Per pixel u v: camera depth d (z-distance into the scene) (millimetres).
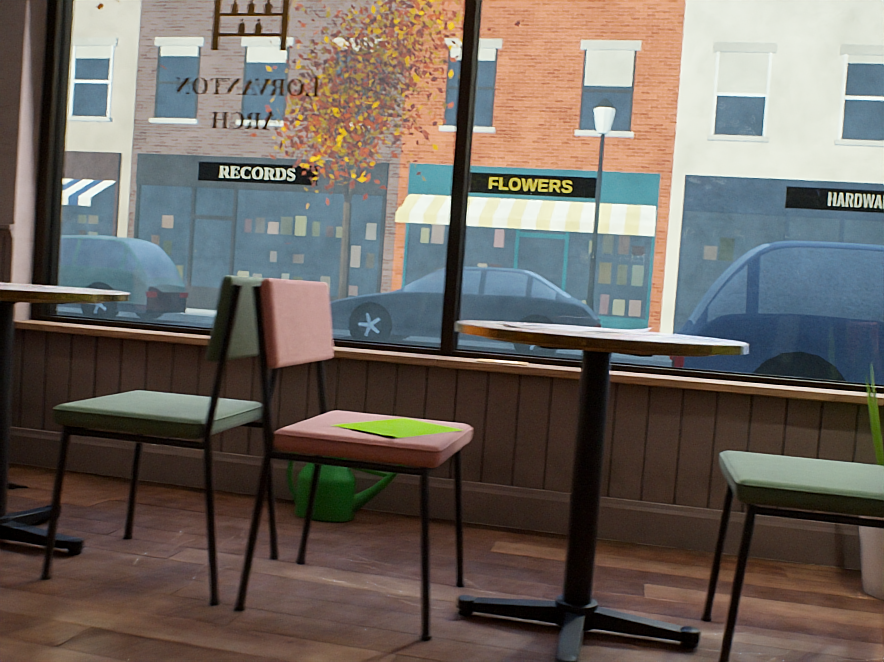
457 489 2418
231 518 2960
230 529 2828
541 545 2903
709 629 2236
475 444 3134
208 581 2330
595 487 2128
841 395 2836
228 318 2142
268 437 2119
